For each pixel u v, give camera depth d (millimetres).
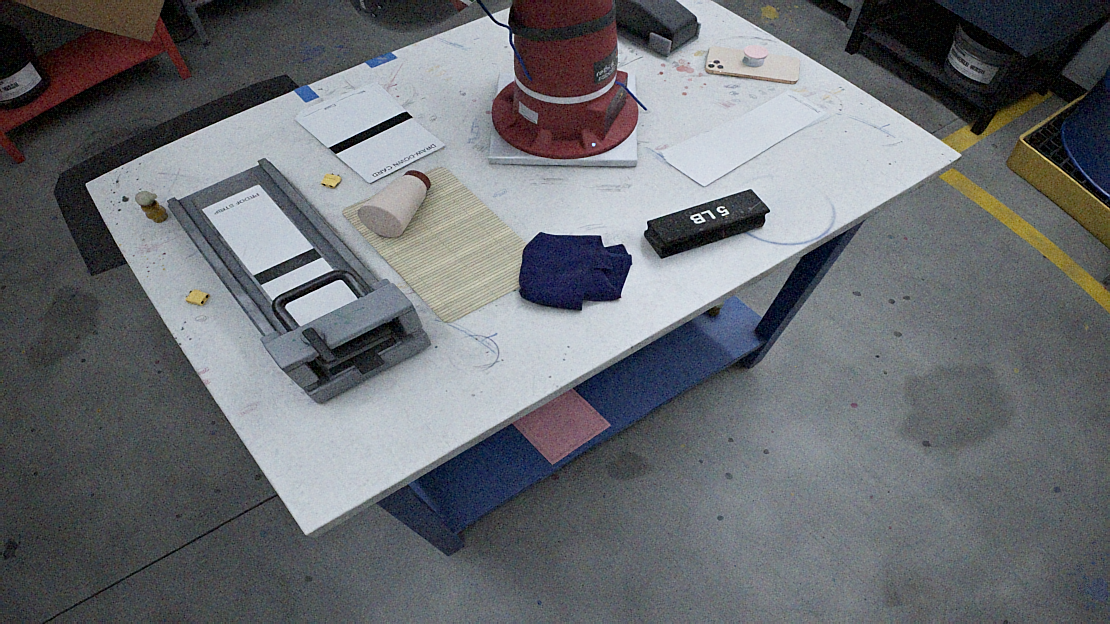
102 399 1748
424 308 863
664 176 974
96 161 2196
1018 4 1738
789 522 1566
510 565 1525
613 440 1672
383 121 1032
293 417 788
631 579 1506
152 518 1586
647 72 1089
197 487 1626
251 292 832
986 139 2204
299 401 798
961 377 1749
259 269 842
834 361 1778
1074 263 1938
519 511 1586
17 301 1916
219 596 1494
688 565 1520
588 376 830
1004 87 1987
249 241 865
